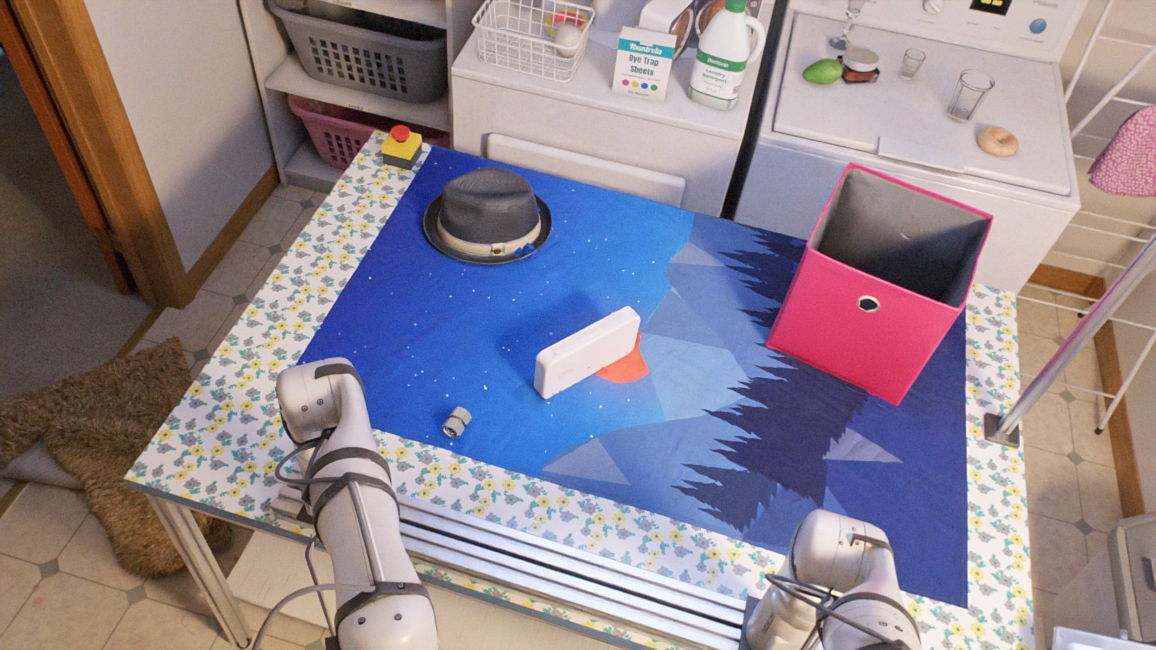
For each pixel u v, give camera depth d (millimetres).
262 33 2650
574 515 1474
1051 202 1889
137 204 2354
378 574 869
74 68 2042
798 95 2032
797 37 2189
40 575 2136
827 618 920
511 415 1591
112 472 2227
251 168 2883
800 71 2095
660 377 1671
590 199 1975
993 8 2191
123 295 2703
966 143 1961
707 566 1433
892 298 1499
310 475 1023
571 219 1930
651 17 1951
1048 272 2984
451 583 1388
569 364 1577
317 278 1767
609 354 1648
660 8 1961
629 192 2121
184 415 1542
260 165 2935
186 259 2646
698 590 1363
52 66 2040
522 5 2096
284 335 1670
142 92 2257
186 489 1453
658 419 1609
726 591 1408
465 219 1793
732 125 1969
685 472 1542
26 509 2241
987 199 1924
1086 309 2897
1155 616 1819
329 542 929
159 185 2424
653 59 1929
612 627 1357
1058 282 3002
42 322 2616
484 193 1819
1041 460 2564
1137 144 2035
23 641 2037
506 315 1741
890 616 876
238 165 2799
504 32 1961
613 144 2071
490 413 1590
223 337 2629
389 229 1869
